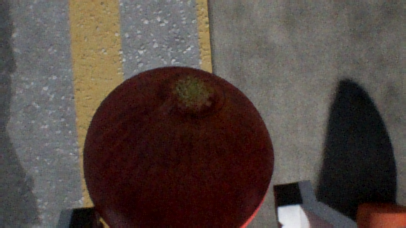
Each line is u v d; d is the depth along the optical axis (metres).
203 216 0.221
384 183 0.404
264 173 0.233
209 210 0.220
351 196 0.411
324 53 0.411
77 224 0.245
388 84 0.399
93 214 0.251
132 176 0.217
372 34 0.400
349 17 0.404
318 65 0.412
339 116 0.410
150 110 0.215
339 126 0.411
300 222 0.242
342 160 0.411
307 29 0.413
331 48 0.409
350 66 0.406
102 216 0.238
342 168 0.412
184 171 0.214
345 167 0.411
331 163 0.414
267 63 0.423
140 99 0.219
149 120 0.214
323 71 0.412
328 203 0.416
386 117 0.401
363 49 0.403
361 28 0.402
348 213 0.412
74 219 0.248
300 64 0.416
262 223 0.431
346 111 0.409
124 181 0.219
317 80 0.413
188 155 0.214
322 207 0.234
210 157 0.216
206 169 0.216
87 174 0.235
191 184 0.215
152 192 0.216
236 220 0.230
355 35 0.404
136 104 0.219
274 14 0.419
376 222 0.375
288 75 0.419
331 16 0.408
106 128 0.225
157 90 0.217
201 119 0.213
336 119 0.411
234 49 0.429
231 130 0.220
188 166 0.214
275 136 0.424
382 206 0.384
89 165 0.232
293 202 0.240
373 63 0.401
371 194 0.407
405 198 0.400
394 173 0.401
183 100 0.211
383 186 0.404
